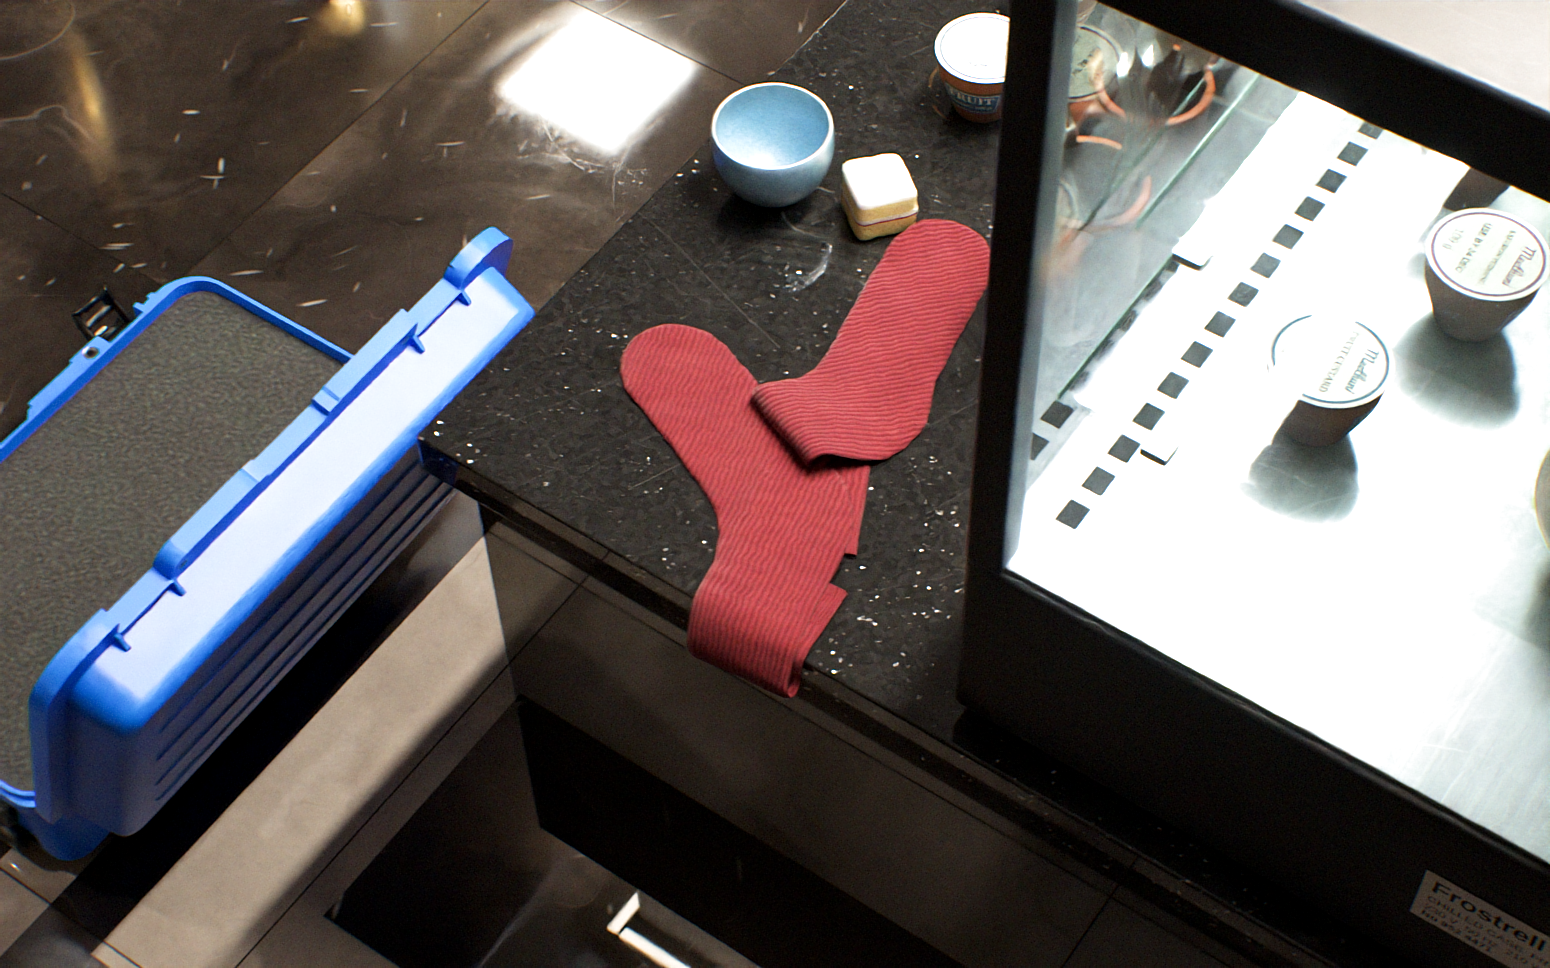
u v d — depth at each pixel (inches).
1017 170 45.75
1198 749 56.01
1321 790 54.17
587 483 66.11
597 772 78.43
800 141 72.22
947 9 76.75
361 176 108.64
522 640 74.69
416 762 91.13
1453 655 54.44
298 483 76.79
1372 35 38.62
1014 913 67.66
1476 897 53.43
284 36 113.92
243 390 94.06
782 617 63.08
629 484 66.07
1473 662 54.33
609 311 69.66
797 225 71.50
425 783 90.60
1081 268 66.19
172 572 73.51
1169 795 58.19
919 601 63.75
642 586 65.24
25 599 88.51
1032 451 66.57
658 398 67.60
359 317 103.85
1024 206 46.35
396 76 112.29
